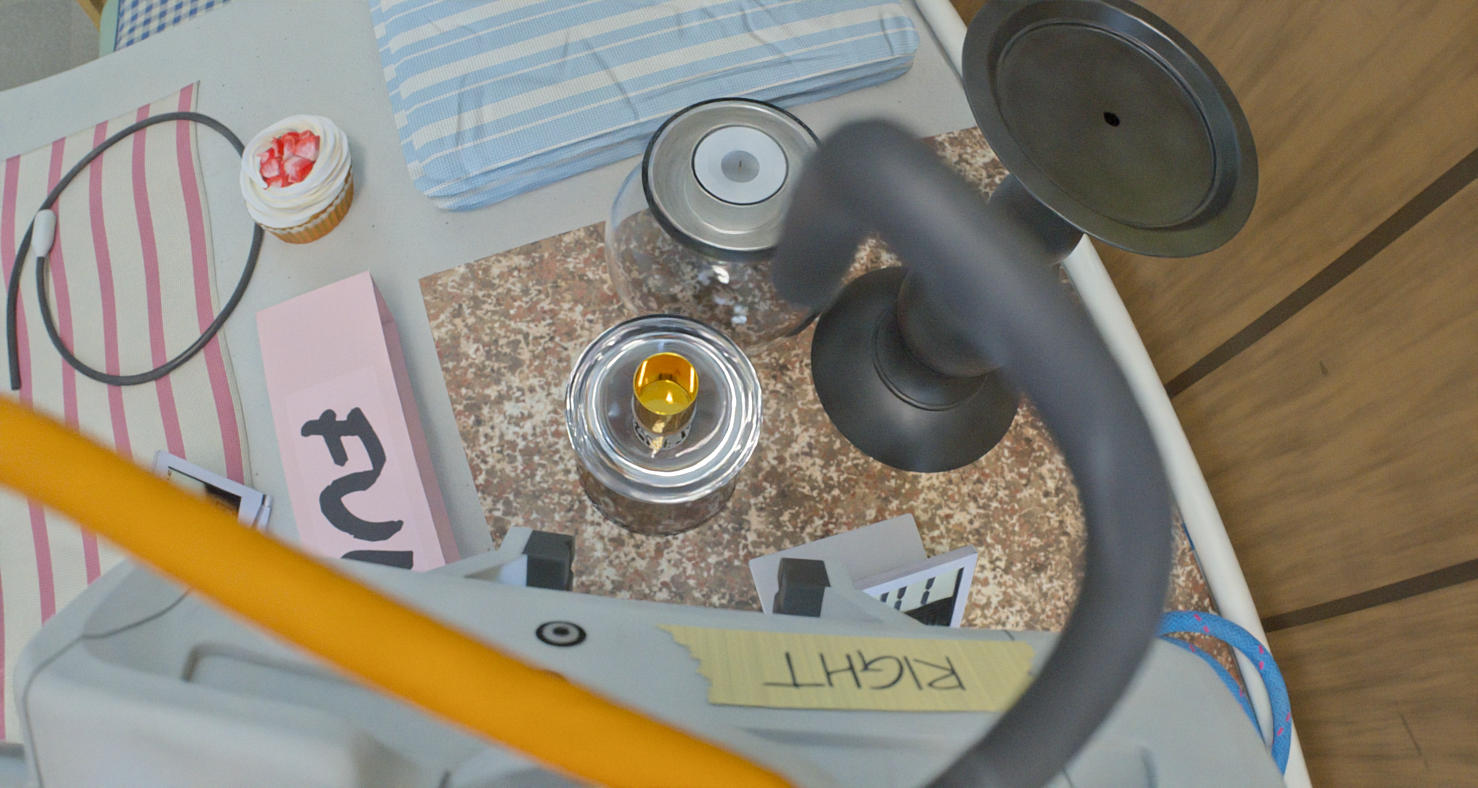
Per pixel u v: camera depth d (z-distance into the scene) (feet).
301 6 1.655
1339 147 1.096
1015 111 0.874
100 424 1.325
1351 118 1.052
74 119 1.500
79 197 1.446
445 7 1.537
